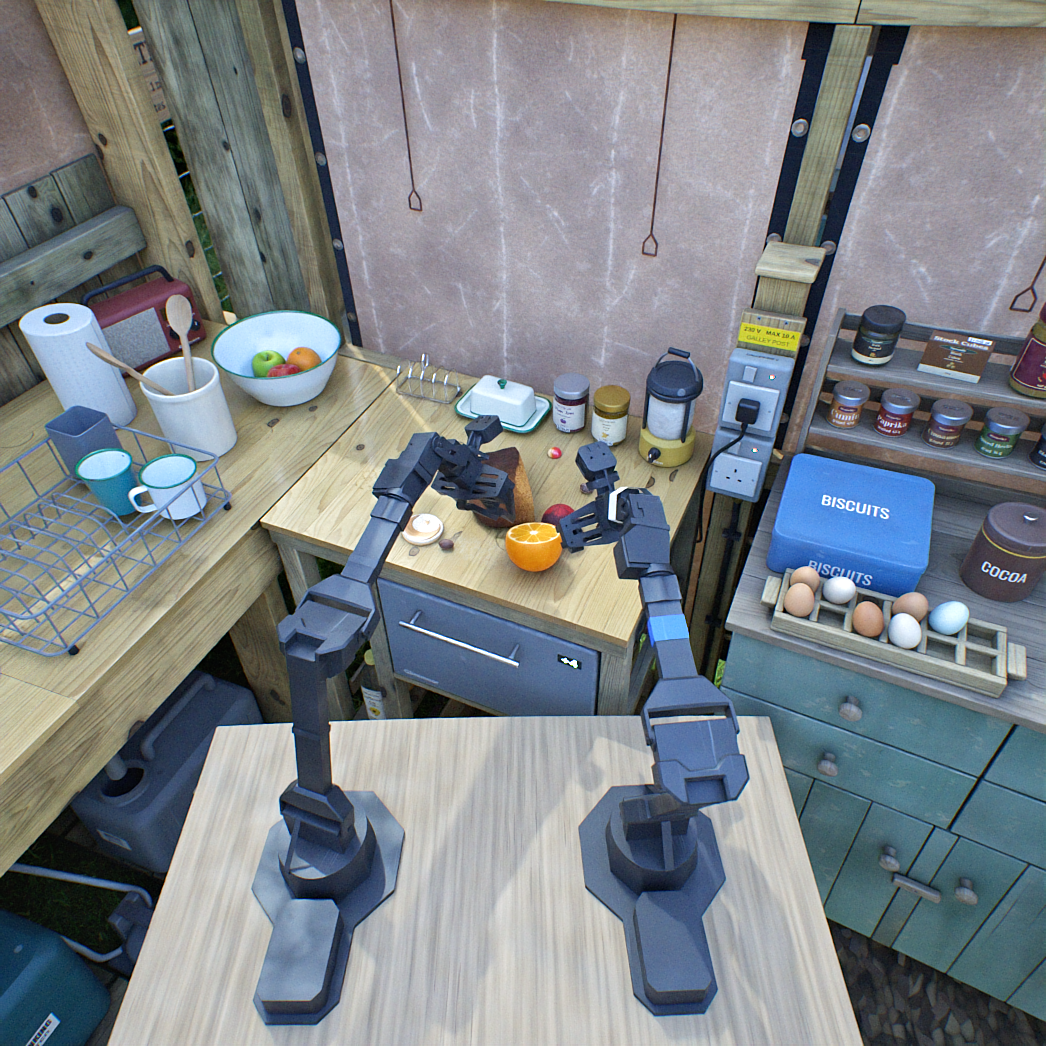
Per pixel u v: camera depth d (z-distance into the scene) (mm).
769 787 1380
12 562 1513
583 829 1321
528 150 1581
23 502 1621
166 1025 1170
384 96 1636
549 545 1413
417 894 1267
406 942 1223
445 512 1588
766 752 1424
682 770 929
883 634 1329
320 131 1740
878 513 1448
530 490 1526
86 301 1805
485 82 1538
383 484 1209
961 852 1548
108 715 1384
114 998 1804
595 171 1554
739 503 1682
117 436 1621
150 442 1747
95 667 1349
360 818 1263
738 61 1361
